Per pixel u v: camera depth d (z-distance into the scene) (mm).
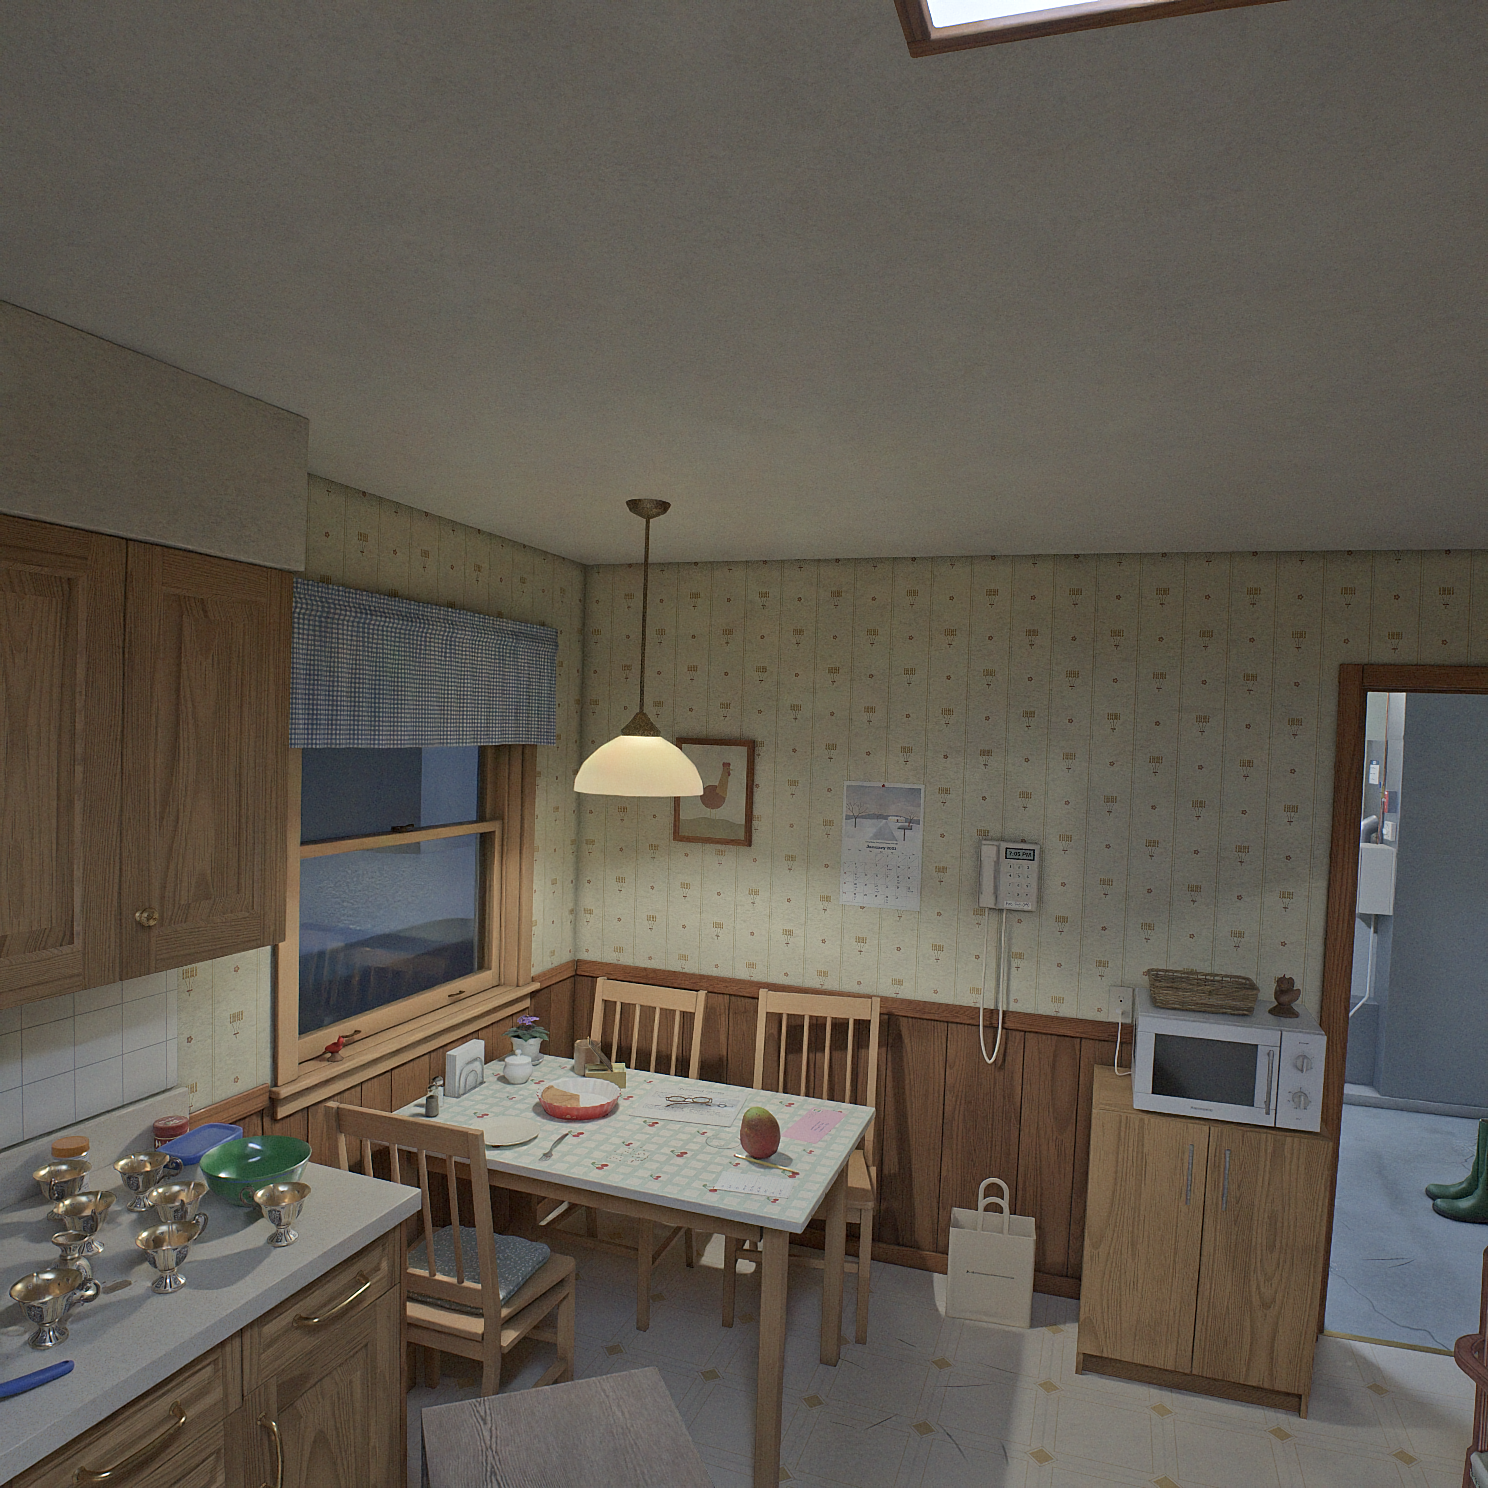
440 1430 1942
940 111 947
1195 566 3125
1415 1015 5028
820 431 2018
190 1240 1564
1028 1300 3092
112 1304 1513
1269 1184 2673
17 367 1458
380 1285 1902
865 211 1144
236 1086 2344
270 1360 1638
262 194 1133
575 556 3654
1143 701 3183
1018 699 3312
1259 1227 2682
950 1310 3150
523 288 1383
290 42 864
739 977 3654
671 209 1155
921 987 3433
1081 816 3251
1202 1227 2746
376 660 2670
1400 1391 2777
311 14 828
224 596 1880
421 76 914
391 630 2717
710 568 3668
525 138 1015
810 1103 2959
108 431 1607
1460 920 4955
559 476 2462
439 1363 2726
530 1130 2664
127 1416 1380
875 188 1093
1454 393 1622
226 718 1898
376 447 2234
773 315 1451
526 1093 2955
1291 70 854
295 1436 1696
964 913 3381
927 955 3425
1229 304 1342
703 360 1643
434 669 2891
